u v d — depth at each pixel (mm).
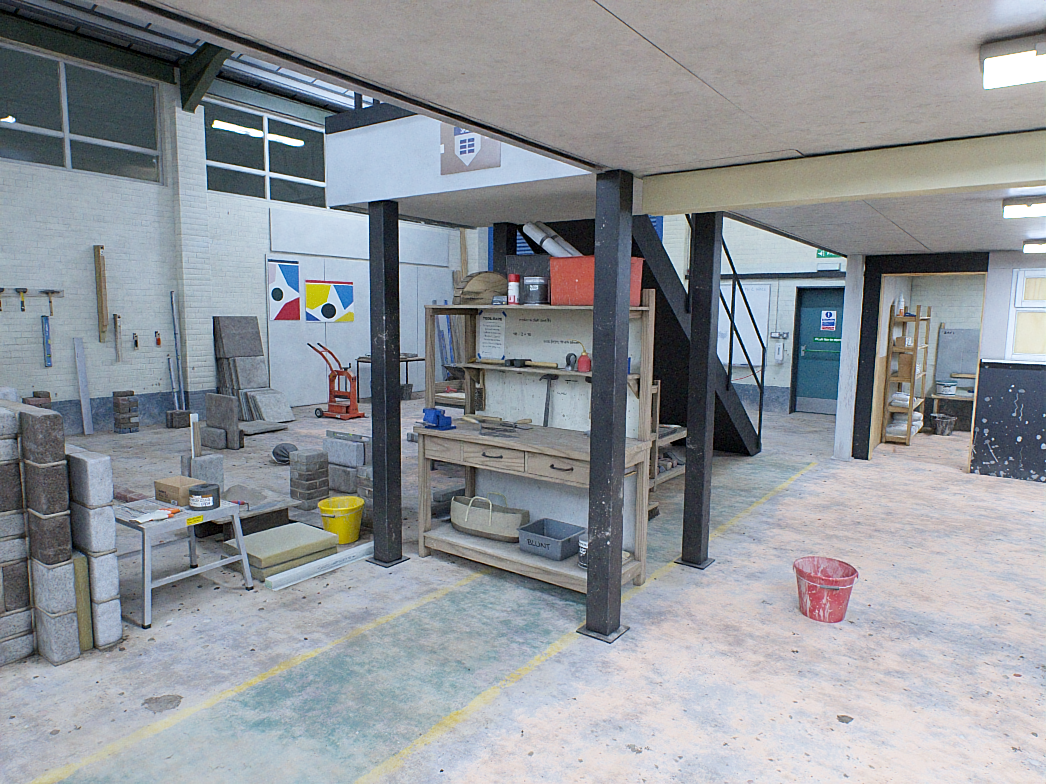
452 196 3824
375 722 2603
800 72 1802
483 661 3066
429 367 4242
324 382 11276
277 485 6059
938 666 3073
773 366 10888
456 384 6933
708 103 2085
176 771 2314
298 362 10836
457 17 1489
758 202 2885
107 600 3127
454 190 3522
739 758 2420
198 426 5230
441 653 3132
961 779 2325
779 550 4556
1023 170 2348
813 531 4964
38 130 7882
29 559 3026
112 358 8628
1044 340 6451
